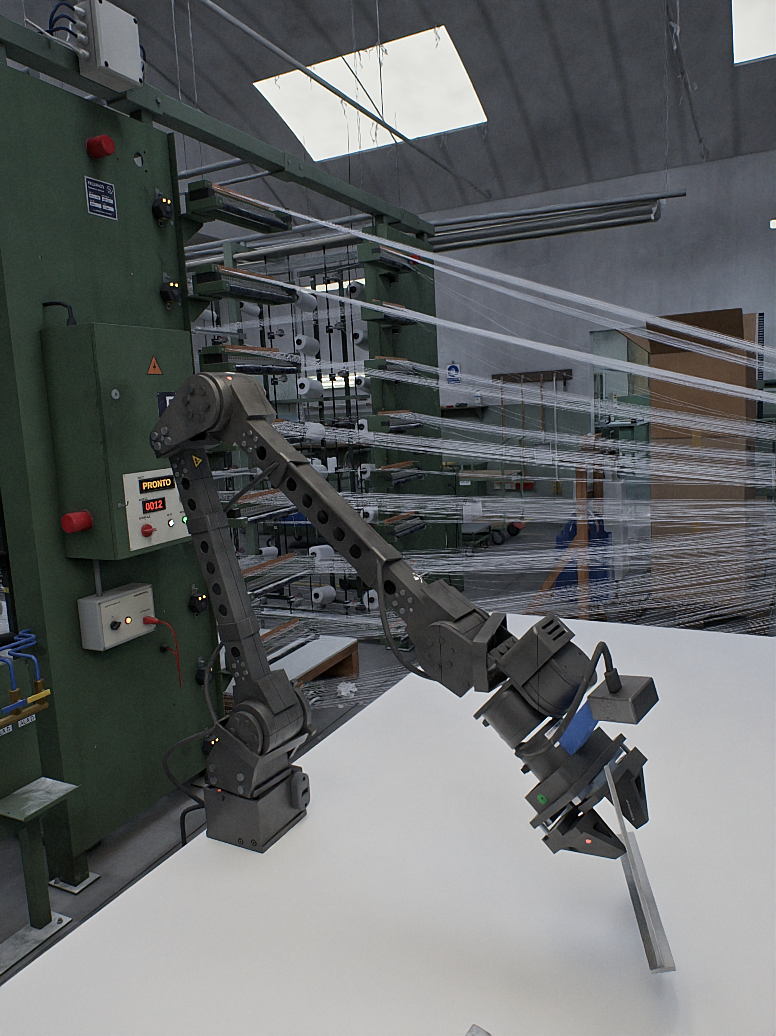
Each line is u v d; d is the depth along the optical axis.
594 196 8.440
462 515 6.943
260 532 8.388
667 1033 0.614
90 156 2.187
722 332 3.935
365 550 0.773
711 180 7.893
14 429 2.013
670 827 0.904
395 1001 0.663
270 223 2.688
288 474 0.816
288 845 0.910
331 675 3.788
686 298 8.165
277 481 0.823
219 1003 0.671
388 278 3.869
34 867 1.985
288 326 10.515
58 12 6.638
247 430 0.841
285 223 2.784
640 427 15.049
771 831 0.885
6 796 1.903
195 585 2.619
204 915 0.791
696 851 0.854
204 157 8.384
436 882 0.824
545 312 8.874
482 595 5.233
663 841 0.877
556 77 7.289
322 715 3.328
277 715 0.888
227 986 0.691
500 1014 0.643
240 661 0.901
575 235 8.594
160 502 2.169
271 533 7.355
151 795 2.442
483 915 0.767
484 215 4.392
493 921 0.758
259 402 0.864
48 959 0.738
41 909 2.007
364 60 7.397
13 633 2.371
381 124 6.398
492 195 8.892
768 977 0.667
